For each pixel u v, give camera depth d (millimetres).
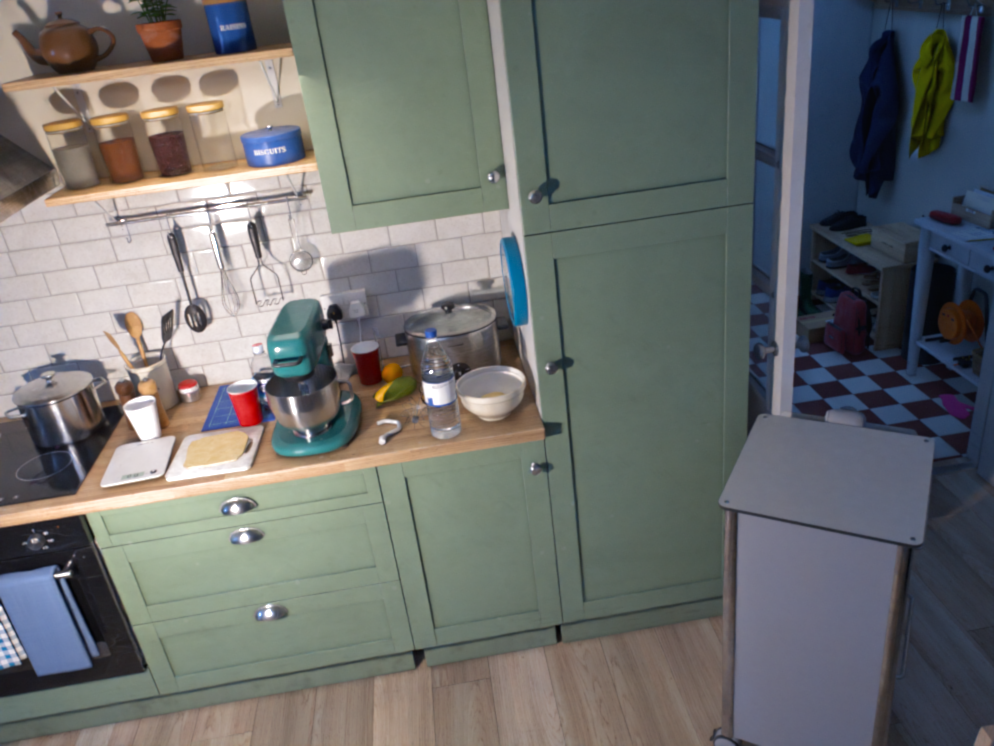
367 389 2587
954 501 3189
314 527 2351
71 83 2103
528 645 2738
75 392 2431
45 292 2540
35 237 2464
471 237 2633
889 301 4232
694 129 1998
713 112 1986
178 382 2723
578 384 2265
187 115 2375
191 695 2649
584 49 1886
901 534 1764
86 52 2135
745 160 2039
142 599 2384
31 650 2288
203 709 2673
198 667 2530
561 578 2547
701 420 2367
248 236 2542
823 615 1938
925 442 2058
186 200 2473
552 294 2130
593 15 1856
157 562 2345
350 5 2020
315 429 2268
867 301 4240
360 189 2217
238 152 2437
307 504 2315
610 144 1988
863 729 2034
